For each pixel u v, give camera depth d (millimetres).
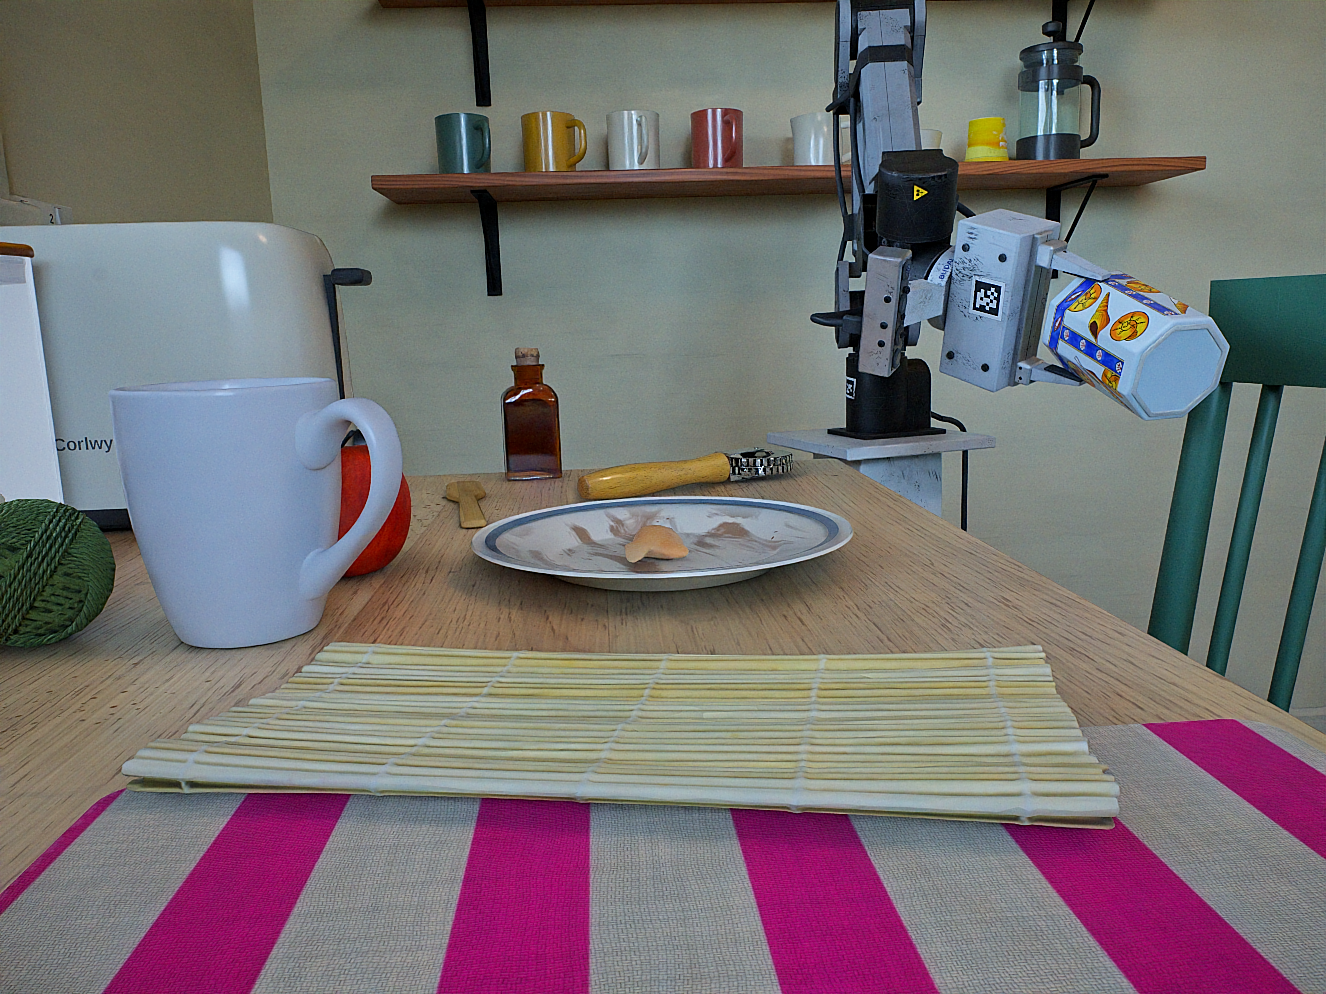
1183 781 261
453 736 282
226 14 1495
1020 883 217
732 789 241
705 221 1723
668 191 1623
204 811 262
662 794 241
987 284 745
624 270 1727
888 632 399
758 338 1762
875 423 1075
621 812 254
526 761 262
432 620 436
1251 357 756
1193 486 804
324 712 305
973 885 217
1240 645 1922
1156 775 265
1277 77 1747
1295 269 1807
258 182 1607
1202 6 1719
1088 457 1839
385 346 1721
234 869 233
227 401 376
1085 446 1835
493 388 1746
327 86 1646
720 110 1554
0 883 236
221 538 385
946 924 204
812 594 457
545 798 247
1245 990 181
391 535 509
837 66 1028
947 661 323
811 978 188
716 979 189
